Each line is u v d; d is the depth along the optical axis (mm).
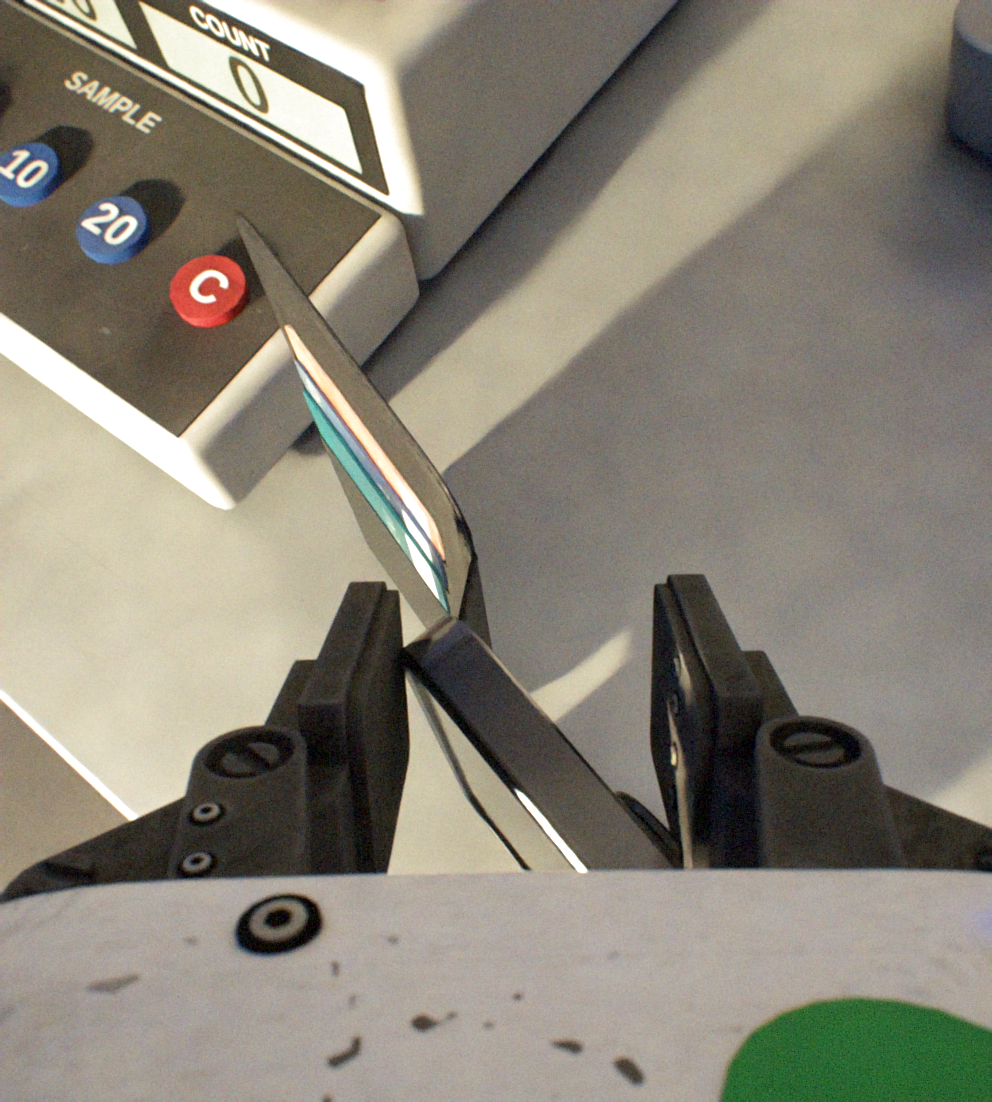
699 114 359
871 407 312
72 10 317
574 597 297
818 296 328
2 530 320
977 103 319
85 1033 60
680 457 311
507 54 286
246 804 97
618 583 297
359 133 269
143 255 291
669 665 132
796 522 300
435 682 134
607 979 62
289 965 65
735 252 337
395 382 329
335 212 292
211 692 295
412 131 268
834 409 313
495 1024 59
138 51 313
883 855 86
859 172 345
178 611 305
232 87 292
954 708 277
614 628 292
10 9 334
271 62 268
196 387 274
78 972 66
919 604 288
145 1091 55
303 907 70
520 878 75
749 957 64
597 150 357
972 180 340
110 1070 57
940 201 338
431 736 285
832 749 105
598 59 334
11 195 298
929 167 343
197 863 88
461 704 133
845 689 281
